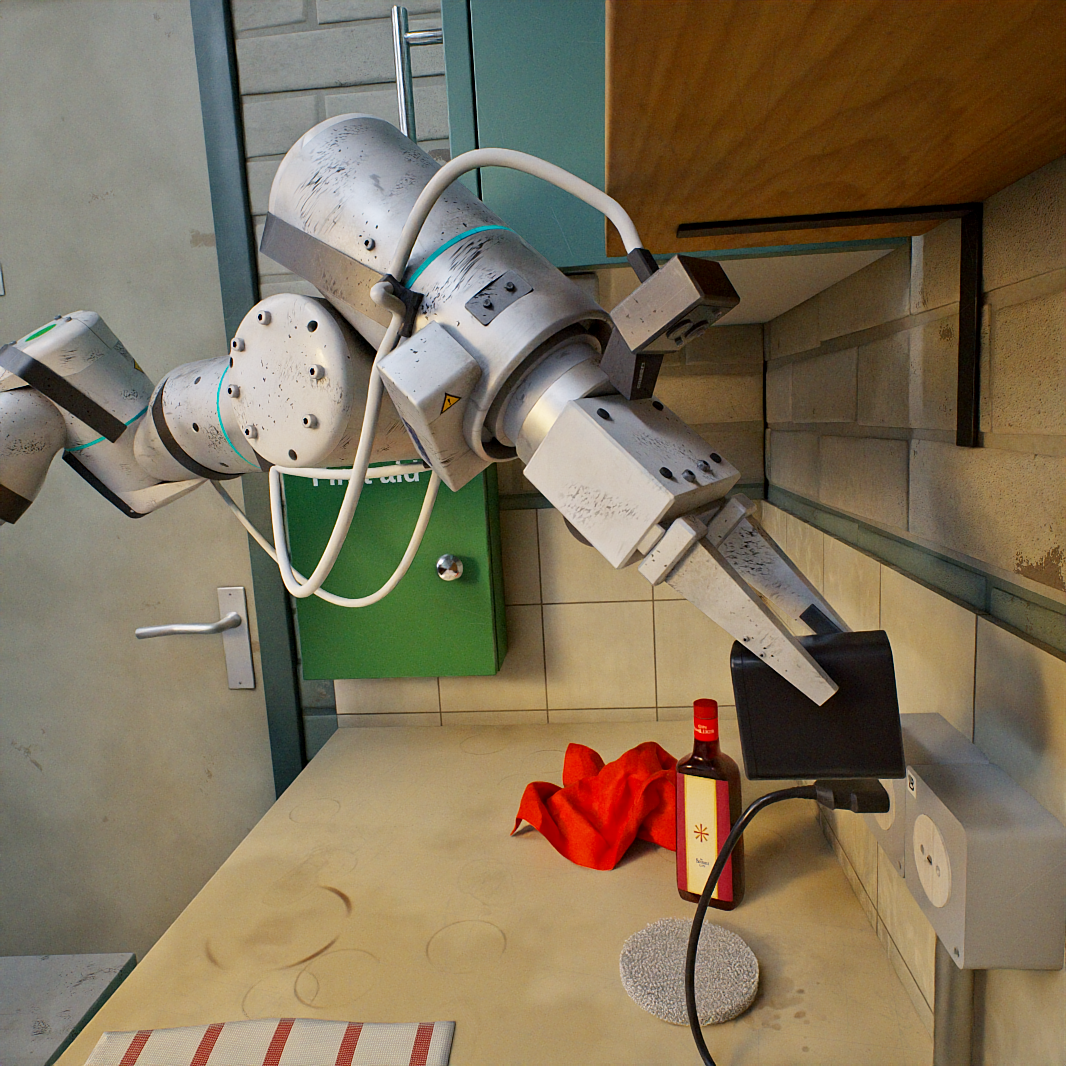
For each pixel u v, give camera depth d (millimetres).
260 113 996
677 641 1046
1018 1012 397
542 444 361
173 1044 541
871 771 329
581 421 346
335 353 421
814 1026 529
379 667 973
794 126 286
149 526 1179
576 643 1057
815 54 228
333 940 644
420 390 350
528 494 1044
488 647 958
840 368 677
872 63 236
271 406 446
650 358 364
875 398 592
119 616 1204
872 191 380
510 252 380
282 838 810
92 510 1182
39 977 792
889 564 567
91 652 1216
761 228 431
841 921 634
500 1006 562
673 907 663
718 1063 503
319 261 406
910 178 361
